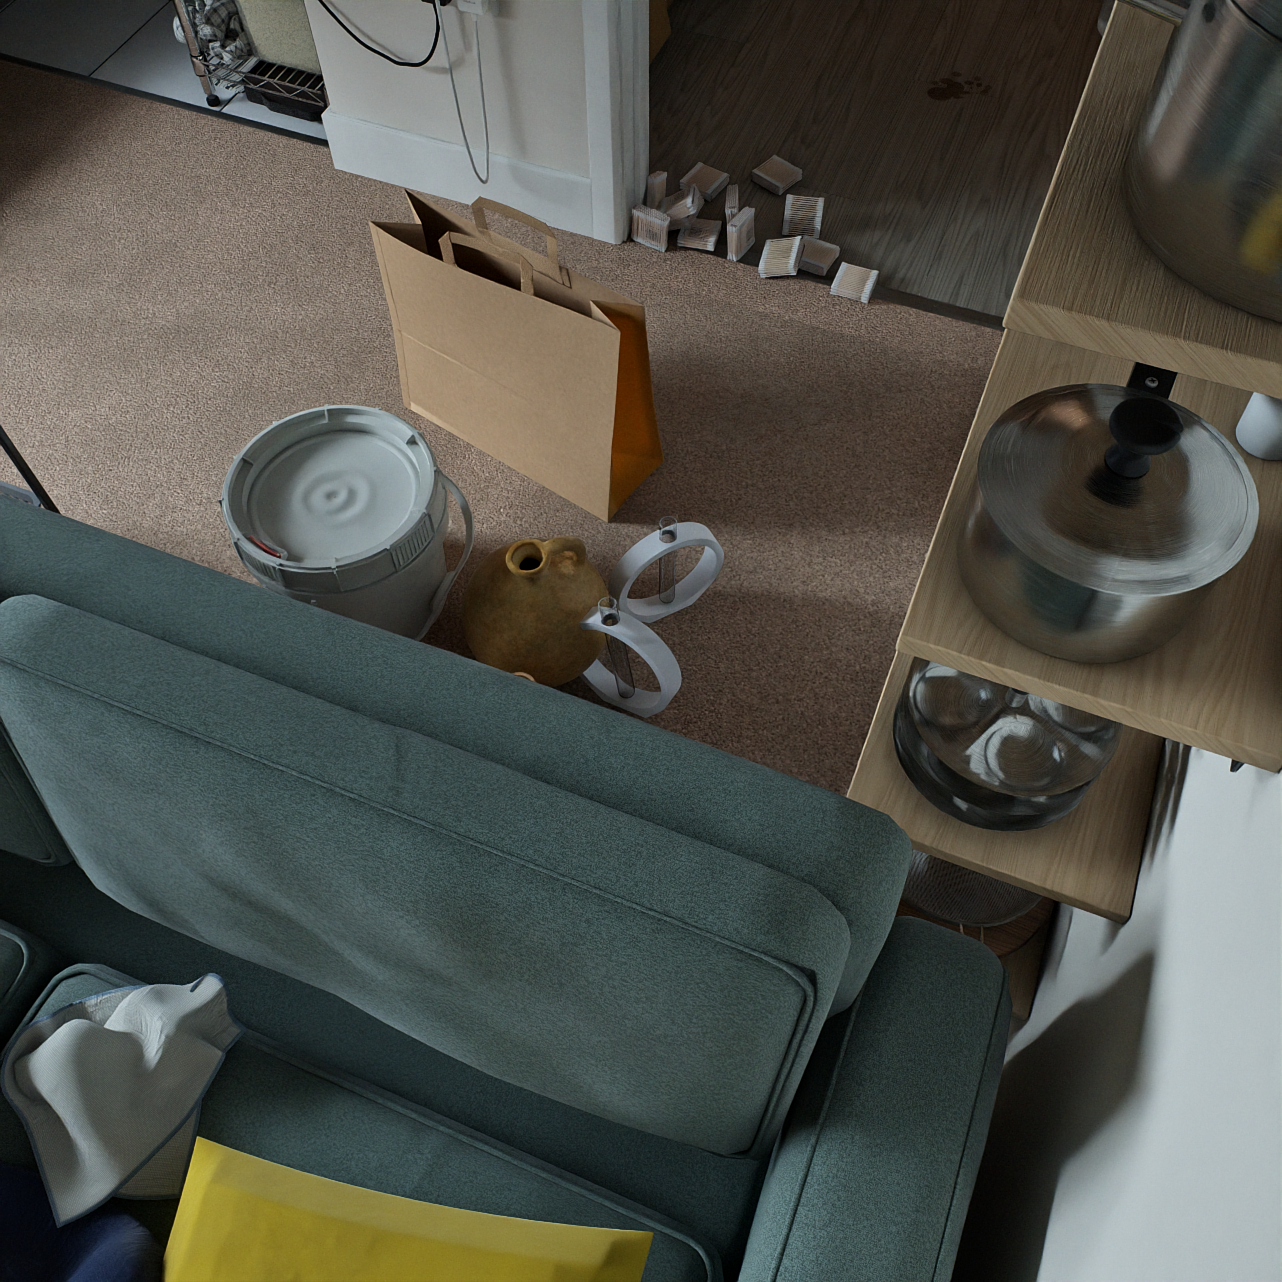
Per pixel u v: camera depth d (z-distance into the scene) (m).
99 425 2.104
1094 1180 0.822
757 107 2.566
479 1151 1.079
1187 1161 0.668
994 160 2.461
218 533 1.974
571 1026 0.908
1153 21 0.640
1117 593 0.678
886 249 2.322
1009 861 0.980
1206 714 0.734
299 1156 1.065
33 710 0.899
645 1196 1.162
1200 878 0.813
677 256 2.320
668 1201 1.160
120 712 0.877
